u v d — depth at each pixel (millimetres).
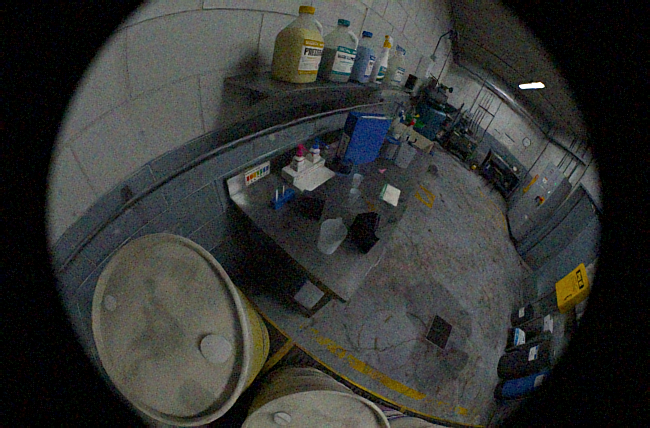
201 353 302
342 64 471
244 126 611
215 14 223
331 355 1130
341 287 615
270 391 434
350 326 1307
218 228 838
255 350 425
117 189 303
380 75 716
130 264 363
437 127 2363
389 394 934
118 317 245
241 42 355
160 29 147
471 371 1022
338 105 1006
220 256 982
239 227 995
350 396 373
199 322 353
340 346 1188
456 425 518
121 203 333
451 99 3914
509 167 3337
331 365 1076
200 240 765
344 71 500
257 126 663
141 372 182
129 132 265
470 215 2685
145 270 376
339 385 500
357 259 700
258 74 455
